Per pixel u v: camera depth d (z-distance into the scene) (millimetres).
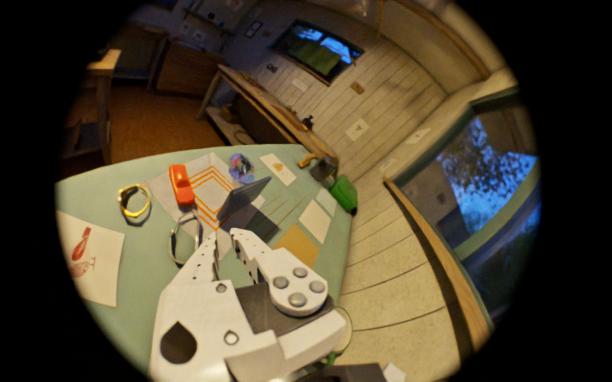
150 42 579
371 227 515
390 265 281
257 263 54
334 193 726
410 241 287
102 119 216
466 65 308
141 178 155
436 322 84
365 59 1007
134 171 147
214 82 1189
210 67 1399
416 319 117
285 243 315
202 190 248
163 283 106
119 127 552
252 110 1722
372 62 992
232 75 1034
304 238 371
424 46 527
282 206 399
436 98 830
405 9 315
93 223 56
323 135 1475
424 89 861
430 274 167
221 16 983
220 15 955
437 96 816
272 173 475
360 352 127
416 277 191
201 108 1368
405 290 187
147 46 591
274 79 1467
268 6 1026
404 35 591
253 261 59
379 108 1149
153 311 71
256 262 55
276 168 512
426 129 768
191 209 208
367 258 381
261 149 530
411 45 640
